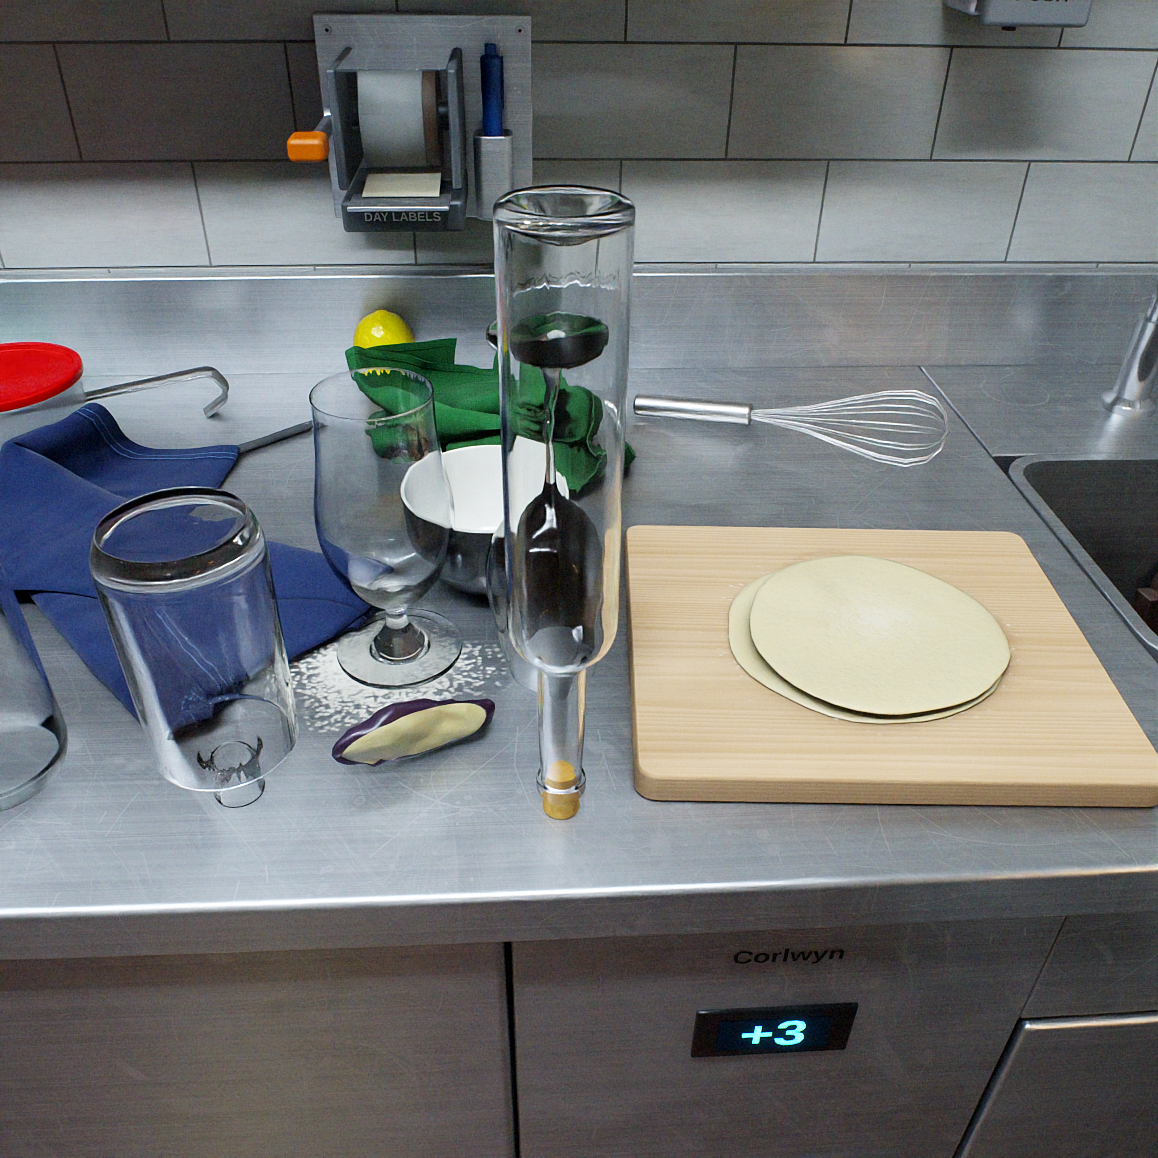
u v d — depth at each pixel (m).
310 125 0.930
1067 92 0.951
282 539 0.784
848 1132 0.714
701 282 1.006
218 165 0.945
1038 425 0.962
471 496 0.768
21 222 0.963
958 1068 0.673
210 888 0.518
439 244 1.000
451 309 1.007
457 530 0.659
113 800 0.566
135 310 0.988
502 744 0.606
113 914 0.508
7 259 0.982
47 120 0.914
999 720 0.599
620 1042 0.629
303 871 0.528
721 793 0.566
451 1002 0.587
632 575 0.716
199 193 0.958
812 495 0.849
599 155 0.961
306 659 0.666
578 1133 0.692
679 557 0.735
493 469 0.762
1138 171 0.997
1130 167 0.995
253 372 1.033
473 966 0.568
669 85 0.929
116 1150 0.663
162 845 0.540
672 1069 0.651
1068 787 0.561
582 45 0.906
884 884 0.530
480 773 0.587
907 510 0.832
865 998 0.618
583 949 0.572
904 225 1.016
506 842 0.546
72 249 0.980
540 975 0.584
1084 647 0.657
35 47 0.879
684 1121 0.691
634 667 0.635
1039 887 0.539
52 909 0.507
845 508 0.833
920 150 0.975
